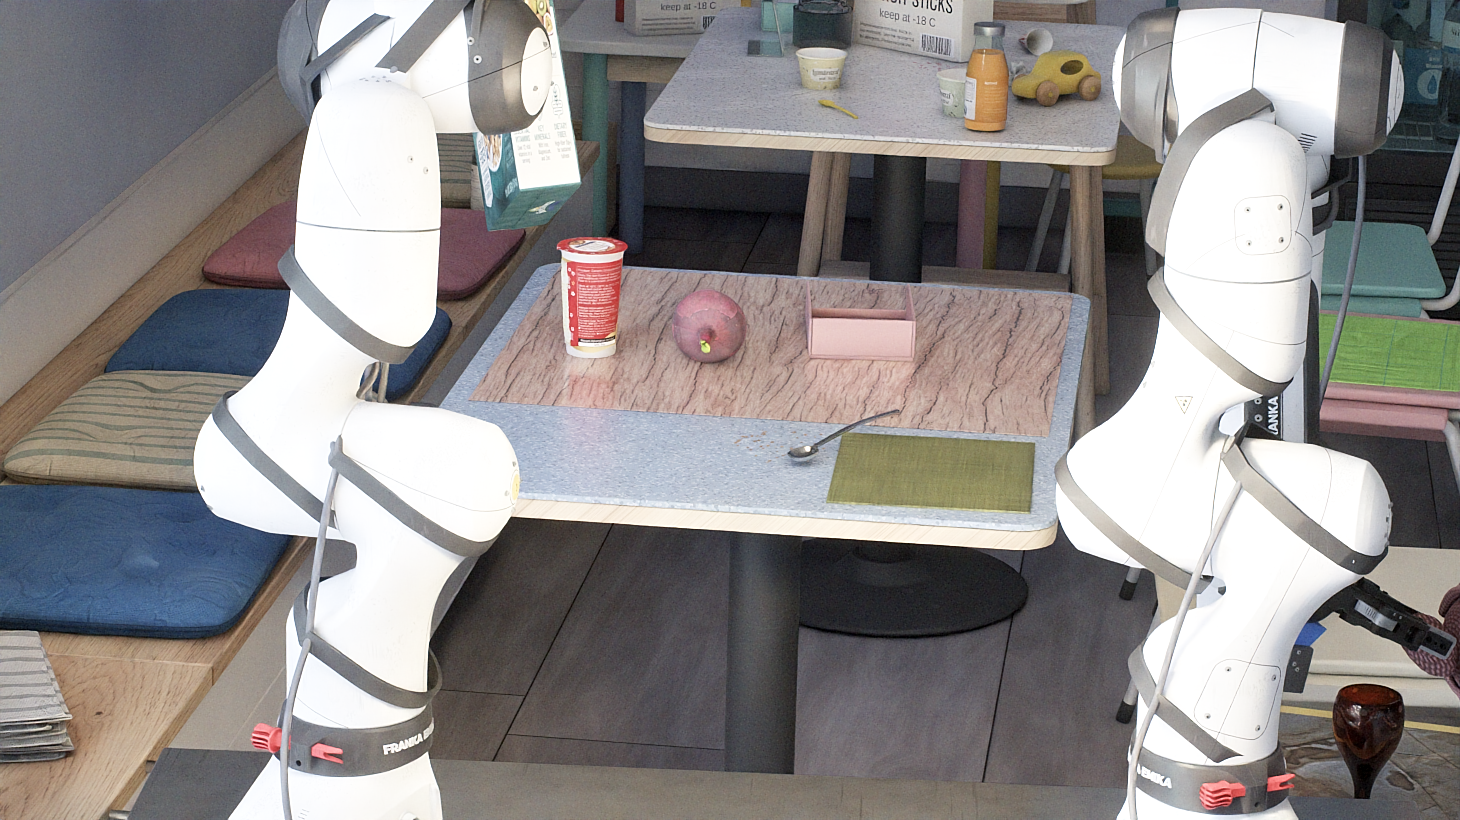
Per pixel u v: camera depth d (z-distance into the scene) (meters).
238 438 2.961
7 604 3.892
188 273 5.242
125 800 3.531
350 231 2.916
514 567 5.482
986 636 5.265
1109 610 5.379
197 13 5.319
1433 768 3.600
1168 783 2.985
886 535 3.401
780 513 3.407
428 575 2.972
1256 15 2.929
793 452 3.541
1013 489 3.473
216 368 4.695
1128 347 6.668
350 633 2.977
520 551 5.549
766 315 4.012
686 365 3.826
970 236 6.640
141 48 5.052
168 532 4.071
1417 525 5.777
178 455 4.335
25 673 3.670
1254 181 2.848
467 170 5.675
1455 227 6.653
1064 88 5.052
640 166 7.142
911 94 5.078
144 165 5.064
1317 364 3.085
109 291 5.060
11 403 4.646
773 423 3.652
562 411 3.670
